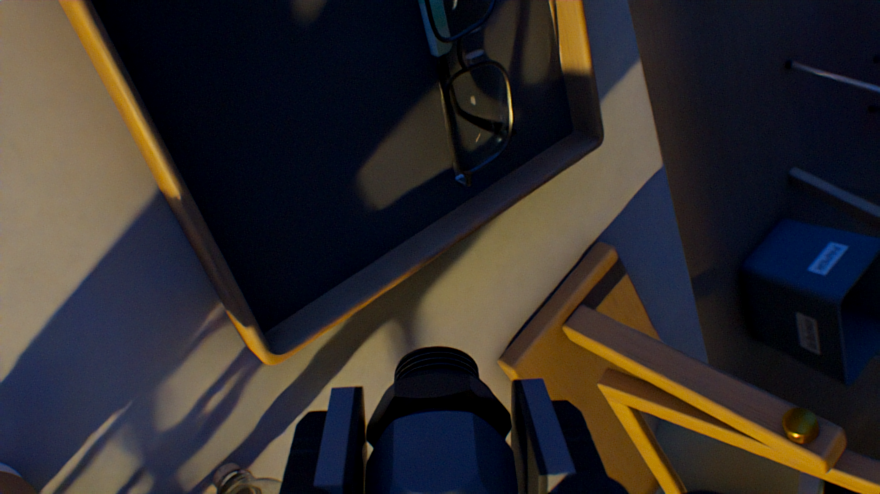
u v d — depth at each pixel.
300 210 0.349
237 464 0.377
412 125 0.374
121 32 0.280
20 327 0.296
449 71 0.378
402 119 0.369
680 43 1.685
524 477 0.151
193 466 0.363
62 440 0.319
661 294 0.571
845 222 2.490
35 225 0.288
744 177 2.018
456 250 0.427
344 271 0.374
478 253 0.439
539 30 0.407
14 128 0.275
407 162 0.378
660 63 1.662
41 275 0.295
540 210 0.461
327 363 0.394
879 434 3.354
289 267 0.354
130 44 0.283
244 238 0.335
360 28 0.340
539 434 0.143
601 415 0.536
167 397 0.344
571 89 0.430
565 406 0.160
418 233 0.396
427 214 0.396
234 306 0.321
